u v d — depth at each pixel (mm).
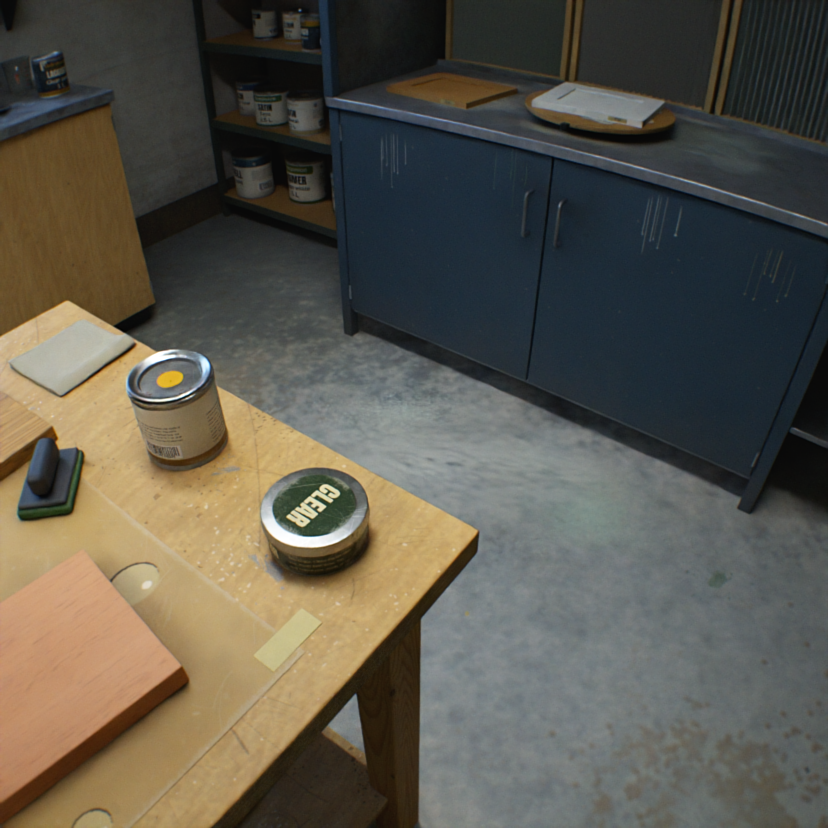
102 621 539
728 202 1400
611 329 1785
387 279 2199
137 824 435
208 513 666
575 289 1787
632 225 1586
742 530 1773
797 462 1974
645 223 1563
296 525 597
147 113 2748
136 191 2875
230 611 579
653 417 1851
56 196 1974
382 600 592
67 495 659
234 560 623
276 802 1028
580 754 1319
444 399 2196
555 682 1448
